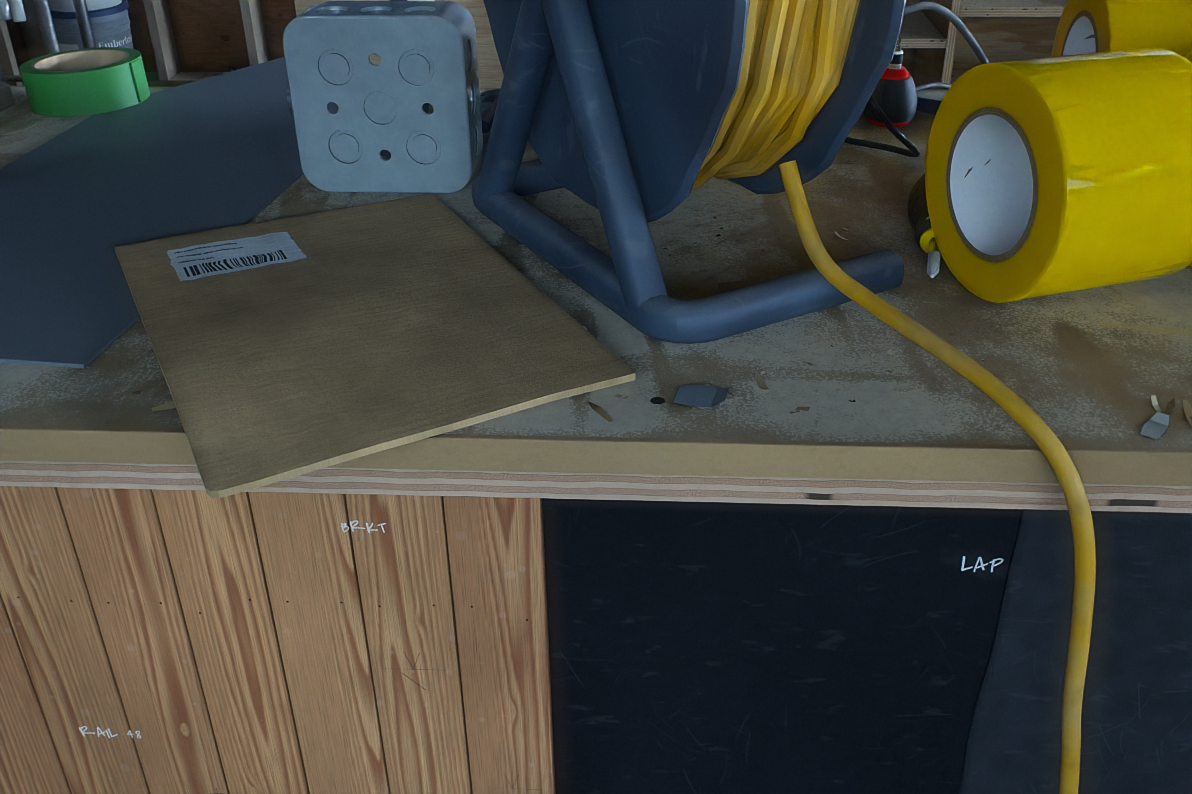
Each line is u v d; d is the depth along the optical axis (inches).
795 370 23.01
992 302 25.61
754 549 42.05
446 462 21.23
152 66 184.28
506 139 27.88
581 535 42.16
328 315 24.77
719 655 44.76
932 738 46.39
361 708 46.36
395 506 41.11
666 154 23.48
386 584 42.98
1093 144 22.43
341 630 44.28
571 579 43.24
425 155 31.36
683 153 22.91
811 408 21.71
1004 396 20.51
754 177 27.43
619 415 21.57
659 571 42.81
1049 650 43.52
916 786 47.84
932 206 26.99
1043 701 44.86
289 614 44.01
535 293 25.84
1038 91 22.68
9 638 45.46
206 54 182.82
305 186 32.64
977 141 25.78
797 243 28.65
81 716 47.49
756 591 43.04
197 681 46.11
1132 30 30.09
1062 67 23.40
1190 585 41.39
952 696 45.18
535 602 43.03
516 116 27.22
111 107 38.91
